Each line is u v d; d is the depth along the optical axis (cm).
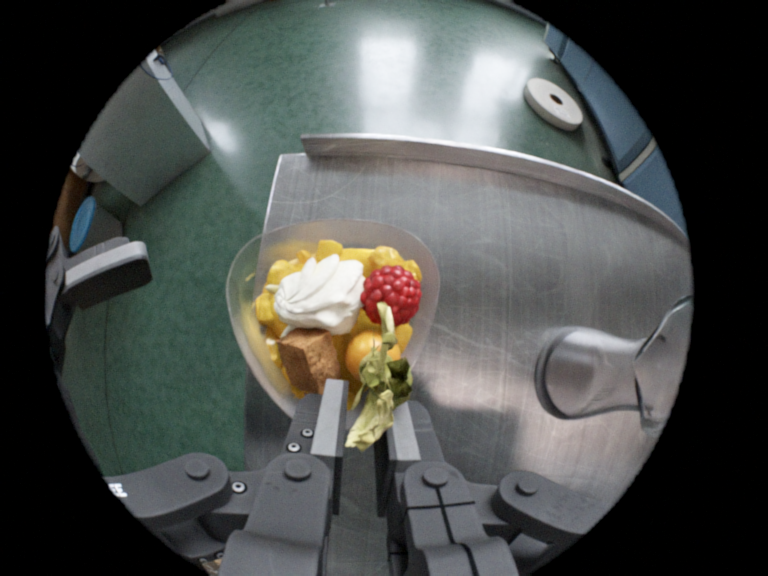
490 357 16.2
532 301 16.7
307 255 12.7
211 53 136.7
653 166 61.6
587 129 116.6
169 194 112.8
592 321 16.3
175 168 109.5
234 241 107.2
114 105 50.4
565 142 114.0
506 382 15.9
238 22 147.8
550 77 125.0
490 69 123.7
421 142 16.6
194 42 147.6
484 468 14.9
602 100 85.6
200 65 133.9
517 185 18.1
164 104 74.6
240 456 92.6
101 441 90.7
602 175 110.7
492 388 15.8
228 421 95.1
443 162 18.4
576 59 88.1
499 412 15.6
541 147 112.9
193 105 124.1
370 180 18.3
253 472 5.1
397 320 10.3
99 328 102.3
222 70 129.5
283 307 10.2
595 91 88.2
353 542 14.1
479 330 16.5
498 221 17.6
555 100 115.6
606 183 16.0
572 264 17.0
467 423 15.5
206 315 102.3
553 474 14.5
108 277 7.1
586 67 82.3
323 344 10.1
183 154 105.7
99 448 89.4
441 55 125.6
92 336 101.6
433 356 16.3
